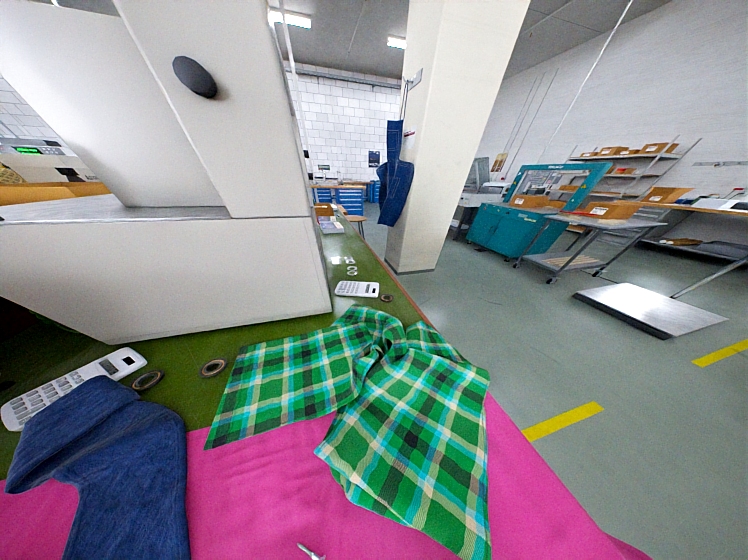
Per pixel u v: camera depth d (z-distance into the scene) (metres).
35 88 0.164
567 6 2.839
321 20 3.253
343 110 5.363
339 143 5.877
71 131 0.185
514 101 4.891
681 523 0.595
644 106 3.074
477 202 2.700
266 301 0.318
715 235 2.713
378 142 6.125
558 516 0.167
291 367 0.284
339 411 0.234
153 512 0.159
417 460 0.190
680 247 2.607
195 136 0.161
